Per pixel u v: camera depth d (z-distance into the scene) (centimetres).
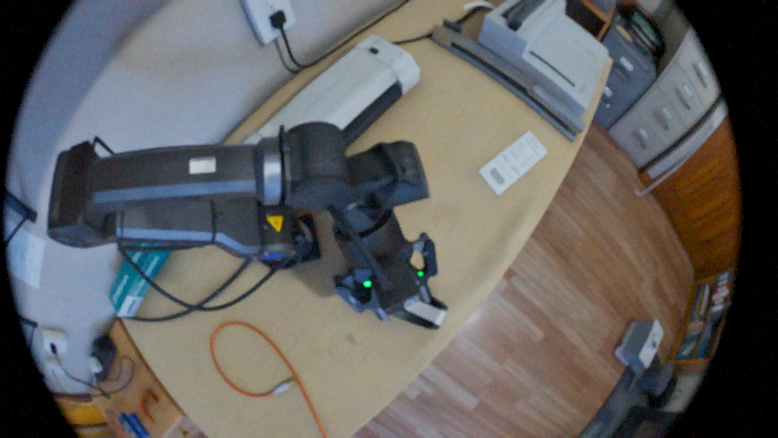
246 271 50.5
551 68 53.7
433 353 45.7
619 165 146.1
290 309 48.6
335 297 48.9
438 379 123.8
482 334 128.1
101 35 18.7
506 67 54.7
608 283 128.6
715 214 73.9
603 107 141.1
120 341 51.5
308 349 46.7
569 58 54.8
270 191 22.2
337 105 50.1
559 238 137.4
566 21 59.2
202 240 30.9
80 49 16.2
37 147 16.0
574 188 143.8
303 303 48.8
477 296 47.8
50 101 15.2
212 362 46.2
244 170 21.7
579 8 139.5
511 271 134.9
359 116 53.8
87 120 26.0
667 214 134.8
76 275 36.4
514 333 127.0
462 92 57.9
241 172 21.6
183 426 55.1
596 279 130.0
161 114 40.5
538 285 132.2
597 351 118.9
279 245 36.0
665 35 68.3
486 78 58.8
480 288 48.1
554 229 138.7
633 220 136.4
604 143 150.4
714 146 54.2
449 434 115.0
